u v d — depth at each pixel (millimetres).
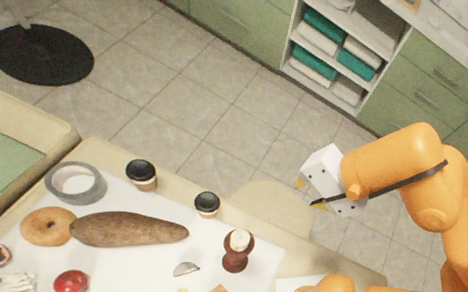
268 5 1568
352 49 1736
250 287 863
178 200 859
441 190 361
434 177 354
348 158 403
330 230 1805
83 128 1407
